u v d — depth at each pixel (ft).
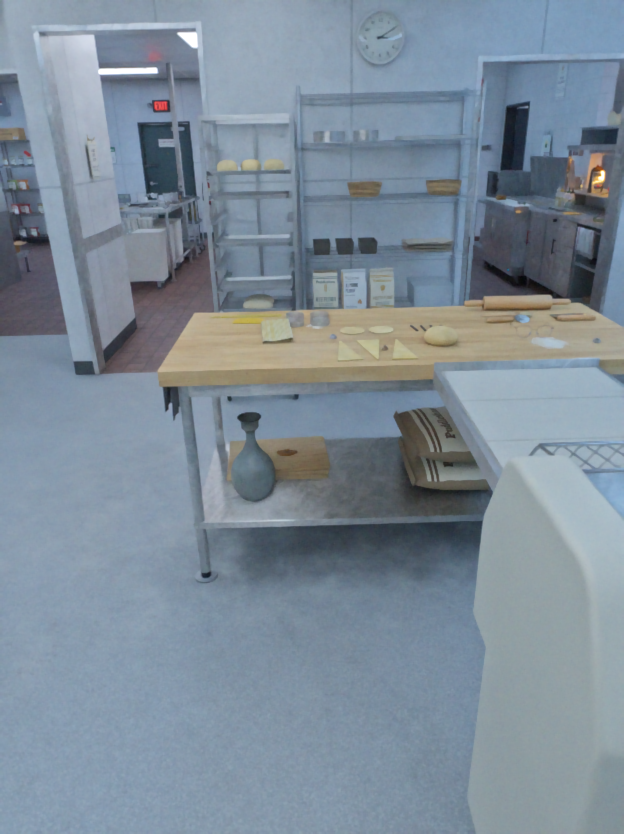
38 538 8.900
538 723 2.800
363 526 8.994
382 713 6.027
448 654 6.704
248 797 5.277
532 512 2.801
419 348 7.179
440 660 6.628
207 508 7.903
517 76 28.625
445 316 8.479
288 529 8.967
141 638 7.028
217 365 6.780
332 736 5.804
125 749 5.728
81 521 9.285
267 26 12.422
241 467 7.808
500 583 3.310
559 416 5.316
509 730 3.692
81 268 14.385
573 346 7.117
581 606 2.315
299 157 12.041
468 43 12.612
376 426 12.183
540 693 2.764
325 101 13.004
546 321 8.127
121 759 5.634
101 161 16.385
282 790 5.328
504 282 24.419
